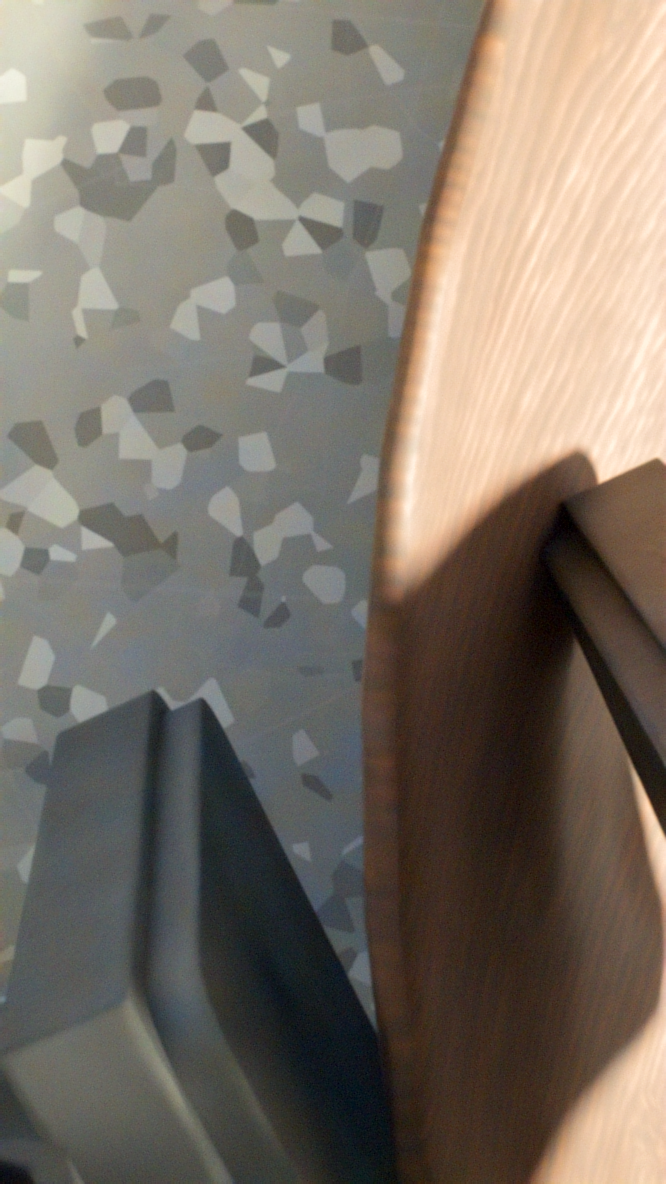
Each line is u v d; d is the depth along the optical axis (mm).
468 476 97
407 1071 90
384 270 139
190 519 138
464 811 100
